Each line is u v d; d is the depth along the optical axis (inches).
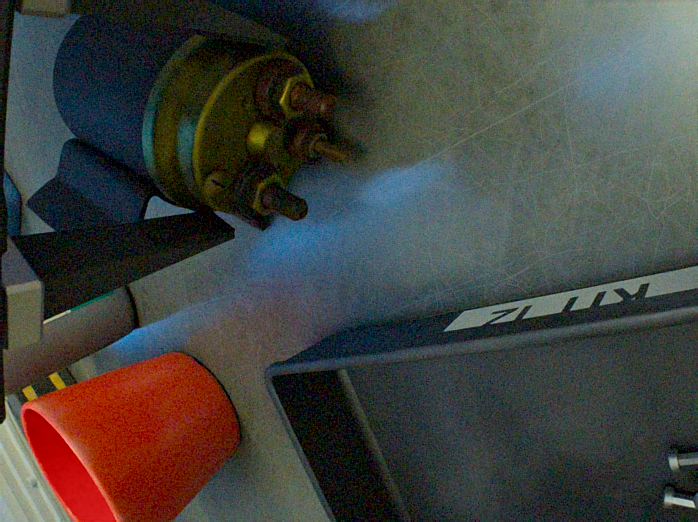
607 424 6.71
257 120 6.84
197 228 7.21
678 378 5.93
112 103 6.75
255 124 6.83
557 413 7.13
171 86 6.16
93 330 12.83
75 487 12.38
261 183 6.95
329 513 8.84
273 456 12.25
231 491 14.28
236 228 10.21
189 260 11.55
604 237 6.13
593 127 5.79
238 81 6.26
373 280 8.58
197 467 11.26
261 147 6.90
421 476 9.22
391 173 7.69
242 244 10.26
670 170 5.42
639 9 5.06
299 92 6.47
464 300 7.66
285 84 6.42
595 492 7.15
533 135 6.26
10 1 3.18
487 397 7.78
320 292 9.40
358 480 9.36
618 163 5.75
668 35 4.98
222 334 11.74
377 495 9.60
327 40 7.55
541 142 6.22
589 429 6.90
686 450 6.13
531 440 7.55
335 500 8.93
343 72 7.58
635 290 5.46
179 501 10.87
